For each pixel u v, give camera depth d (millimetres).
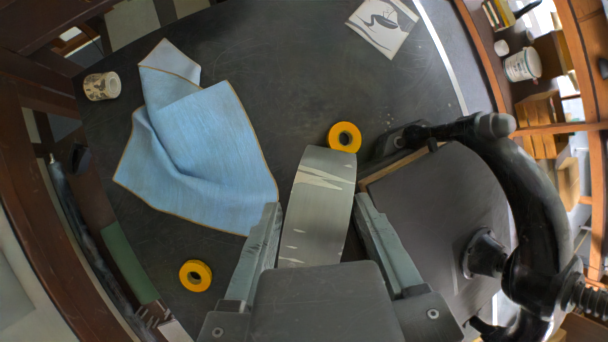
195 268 355
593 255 763
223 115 357
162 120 303
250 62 371
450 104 464
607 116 575
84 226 611
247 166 380
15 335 172
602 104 579
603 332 942
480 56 1103
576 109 1610
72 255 346
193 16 340
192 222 366
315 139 403
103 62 307
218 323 59
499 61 1069
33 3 183
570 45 611
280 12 374
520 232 199
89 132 311
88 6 247
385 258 97
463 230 314
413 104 441
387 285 84
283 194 397
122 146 329
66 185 584
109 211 660
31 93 338
